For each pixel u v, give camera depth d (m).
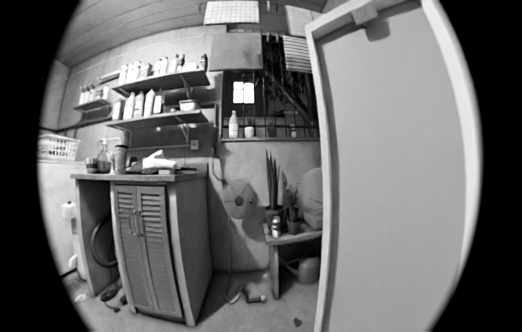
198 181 0.866
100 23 0.670
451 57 0.083
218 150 1.078
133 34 0.967
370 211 0.201
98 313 0.339
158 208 0.530
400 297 0.135
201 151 1.060
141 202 0.515
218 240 1.023
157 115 0.799
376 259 0.181
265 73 3.406
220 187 1.059
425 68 0.126
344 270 0.222
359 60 0.214
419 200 0.140
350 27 0.218
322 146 0.250
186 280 0.539
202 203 0.919
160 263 0.508
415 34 0.128
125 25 0.833
